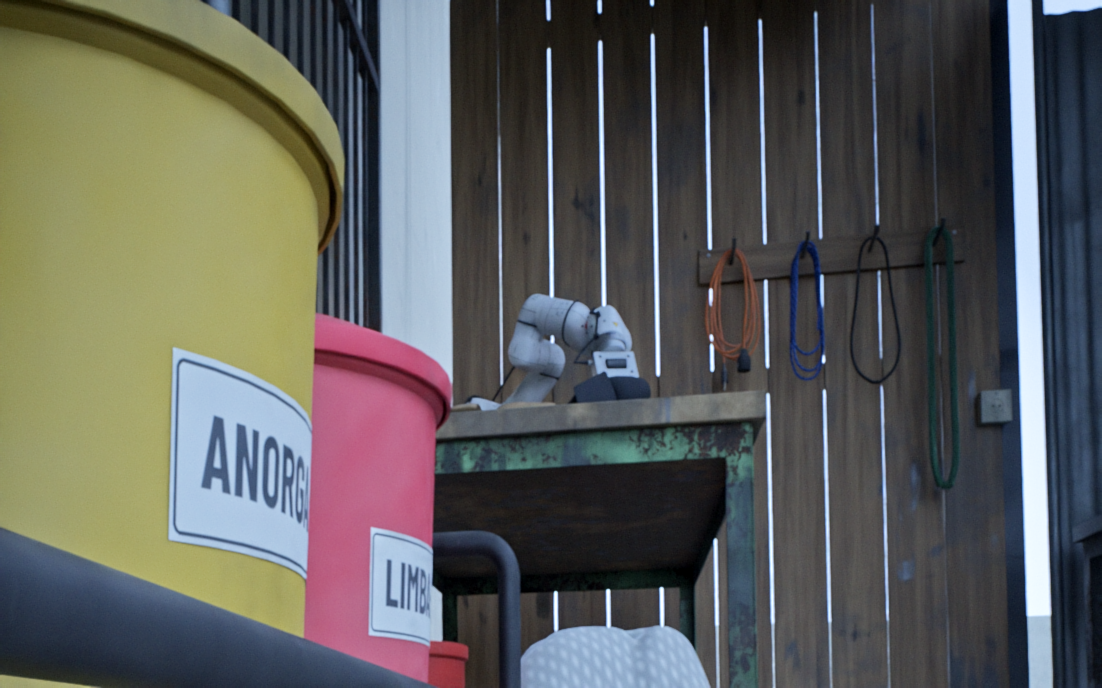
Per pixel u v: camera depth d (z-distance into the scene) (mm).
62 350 454
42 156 451
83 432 458
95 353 460
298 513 562
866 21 3696
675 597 3746
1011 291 3588
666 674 1635
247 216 511
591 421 1961
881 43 3683
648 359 3797
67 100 455
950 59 3637
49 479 452
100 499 461
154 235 474
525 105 3921
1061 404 3562
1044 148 3567
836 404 3666
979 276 3591
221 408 498
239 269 507
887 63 3677
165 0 463
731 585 1920
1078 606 3536
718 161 3776
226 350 501
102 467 461
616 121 3853
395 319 4335
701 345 3763
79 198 457
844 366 3665
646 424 1942
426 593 932
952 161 3623
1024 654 3537
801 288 3704
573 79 3890
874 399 3642
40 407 451
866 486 3636
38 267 451
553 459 1992
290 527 550
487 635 3872
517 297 3899
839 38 3712
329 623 839
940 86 3640
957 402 3513
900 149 3657
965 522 3570
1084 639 3527
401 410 886
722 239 3763
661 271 3800
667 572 3459
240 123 507
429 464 937
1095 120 3581
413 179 4774
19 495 448
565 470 2249
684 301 3780
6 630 185
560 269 3872
